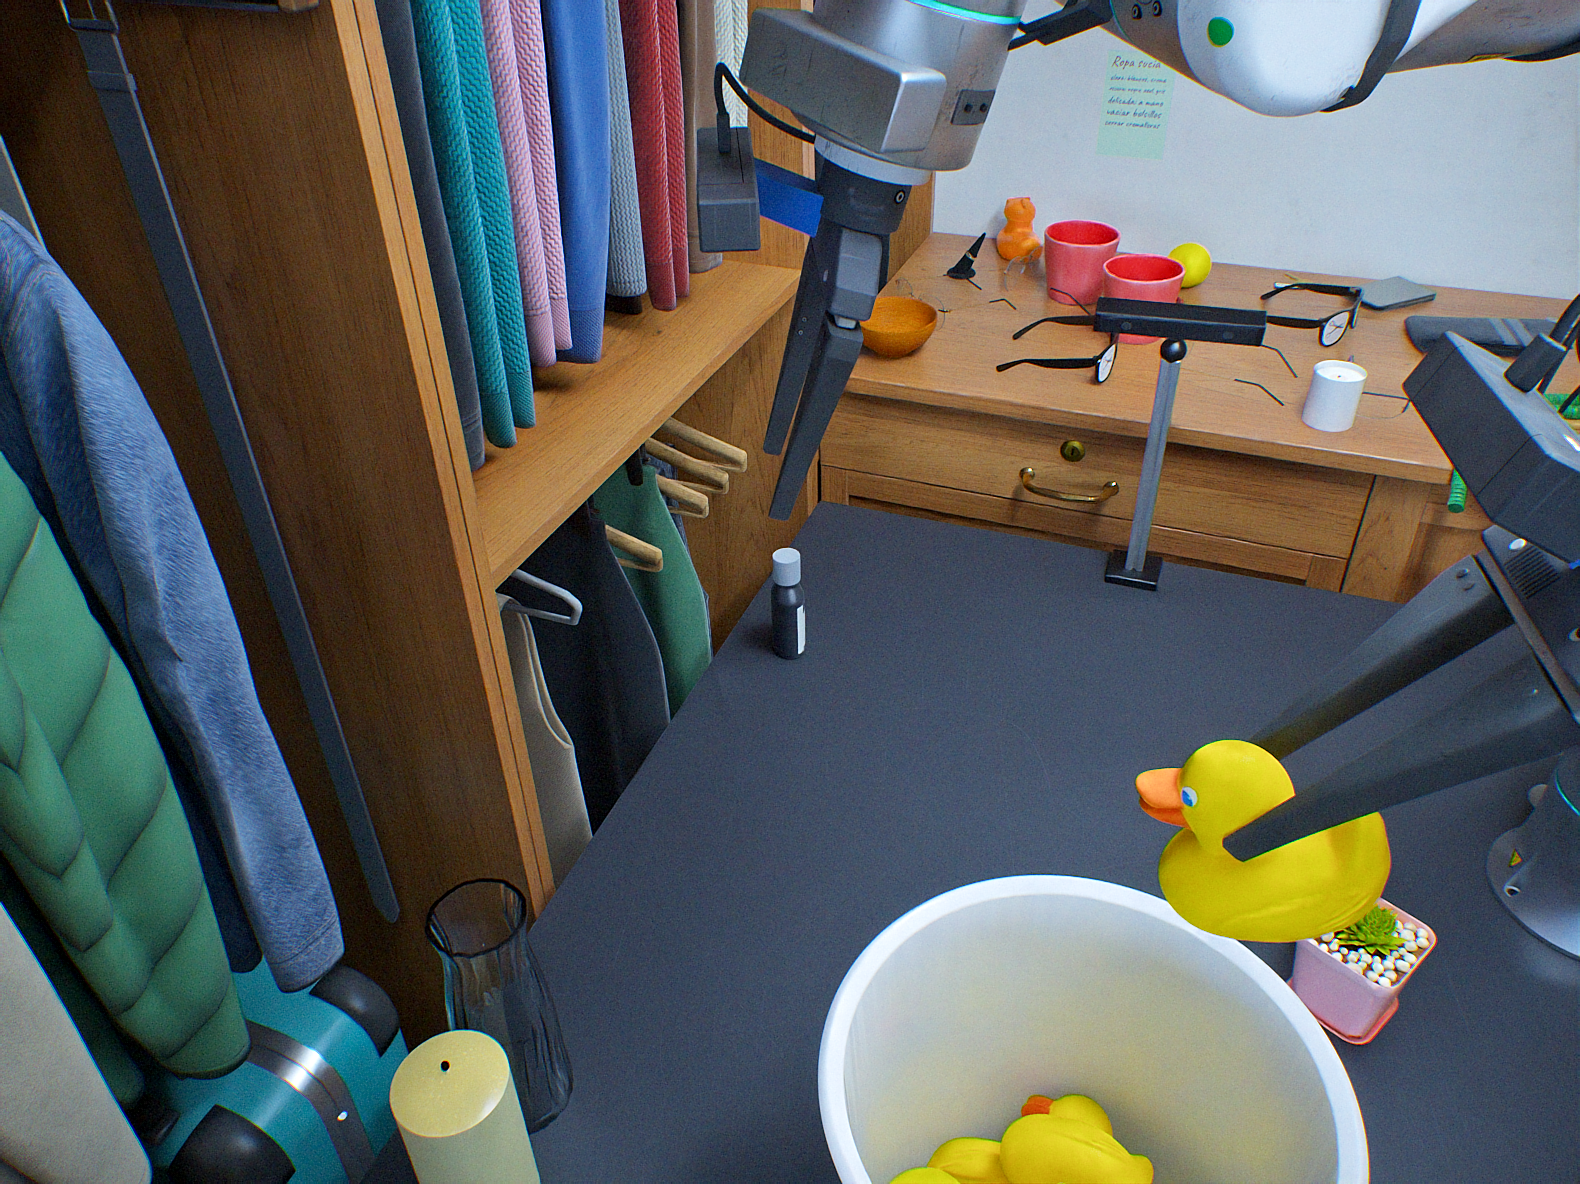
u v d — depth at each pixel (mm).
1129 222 1923
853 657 1350
